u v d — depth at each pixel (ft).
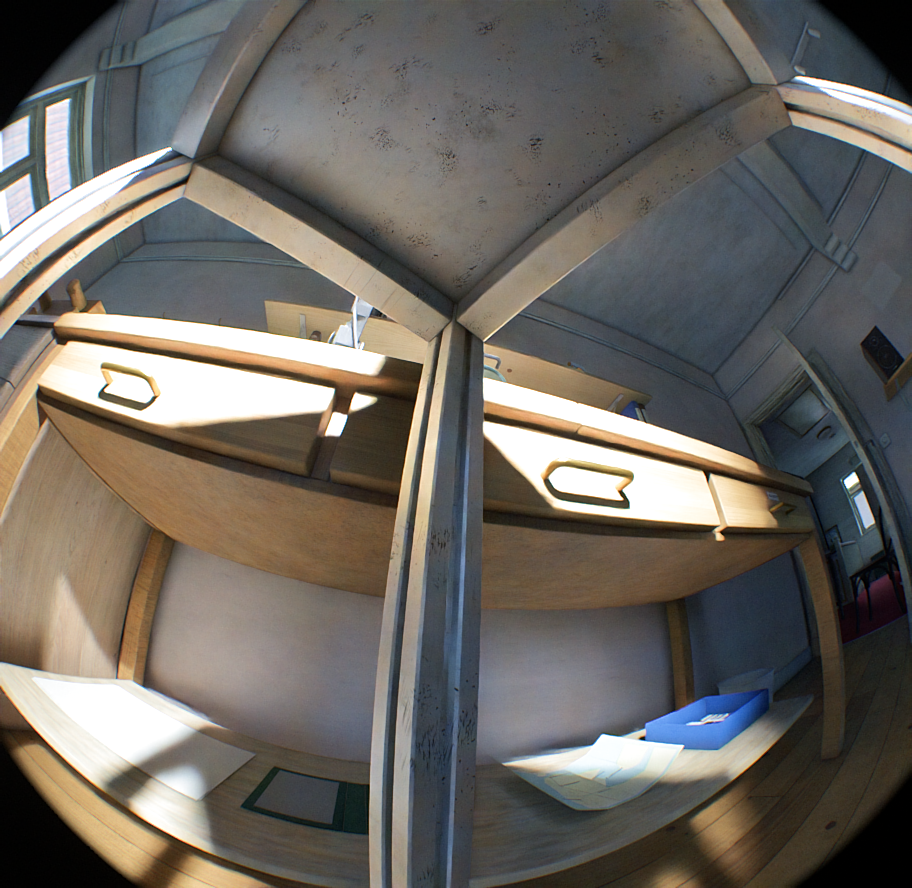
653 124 0.486
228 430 0.901
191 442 0.873
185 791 0.371
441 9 0.279
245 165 0.577
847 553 7.777
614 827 0.604
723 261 5.735
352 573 1.872
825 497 12.217
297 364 1.088
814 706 0.904
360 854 0.447
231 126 0.458
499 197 0.733
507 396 1.267
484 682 2.465
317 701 1.953
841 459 11.355
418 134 0.587
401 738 0.334
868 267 2.683
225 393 0.975
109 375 0.771
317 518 1.145
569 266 0.774
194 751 0.747
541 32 0.327
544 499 1.112
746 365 7.324
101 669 0.958
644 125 0.496
